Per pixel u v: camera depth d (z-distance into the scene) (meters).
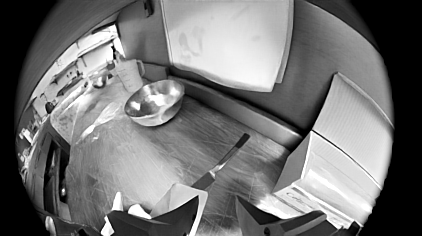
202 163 0.213
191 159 0.220
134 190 0.174
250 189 0.167
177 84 0.321
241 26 0.084
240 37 0.093
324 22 0.054
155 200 0.163
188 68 0.181
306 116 0.163
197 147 0.239
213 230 0.125
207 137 0.255
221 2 0.074
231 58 0.113
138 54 0.559
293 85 0.156
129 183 0.184
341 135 0.090
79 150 0.264
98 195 0.153
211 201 0.161
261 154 0.211
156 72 0.456
